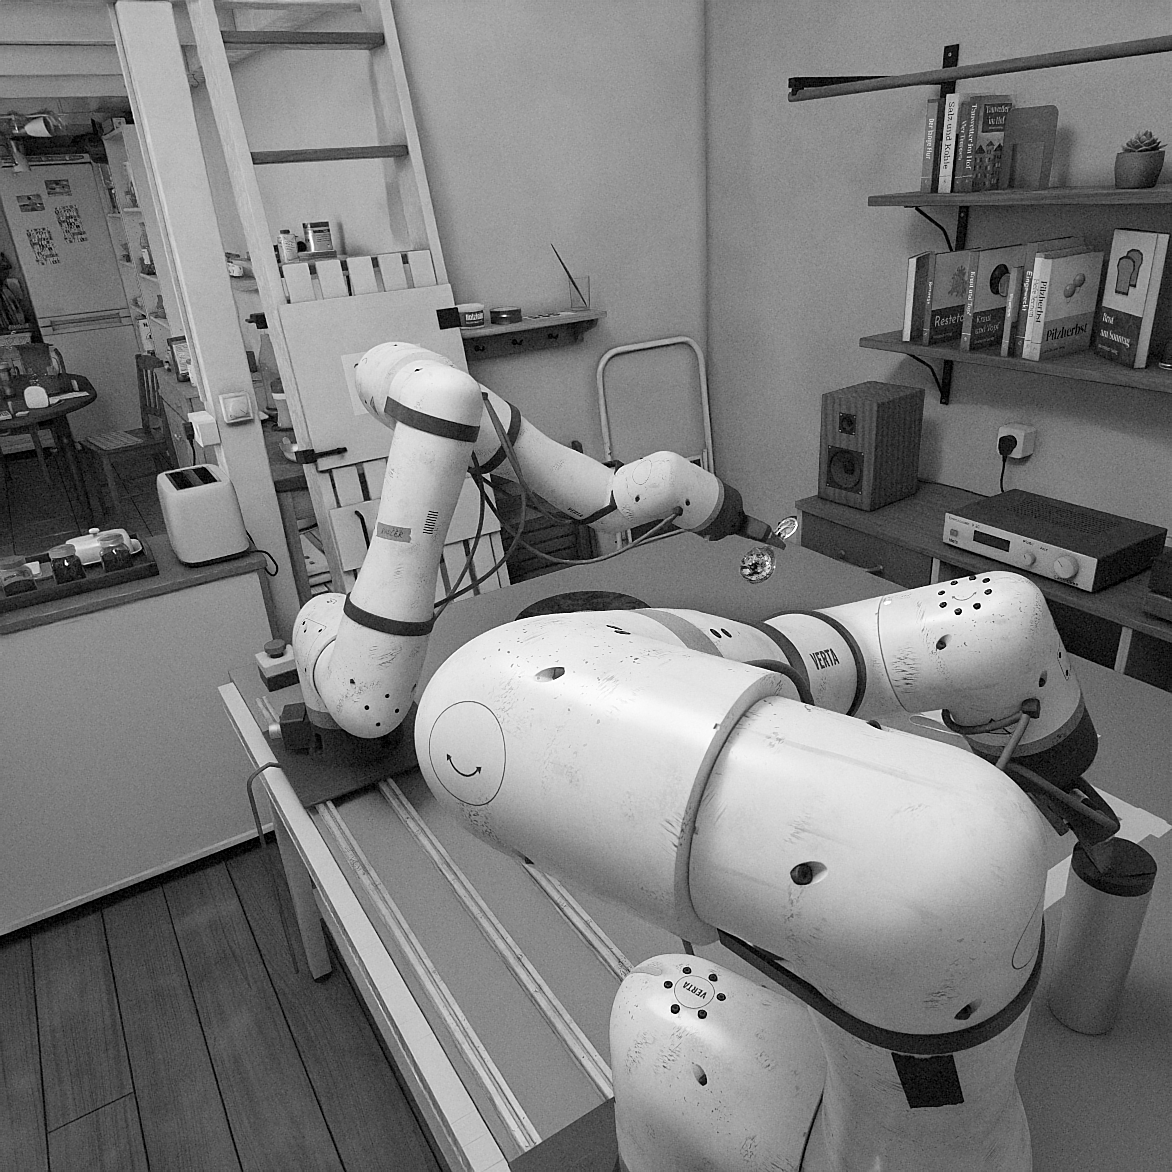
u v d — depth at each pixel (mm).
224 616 2287
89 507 5092
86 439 5286
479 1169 876
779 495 3179
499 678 423
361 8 2330
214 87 2125
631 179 2923
